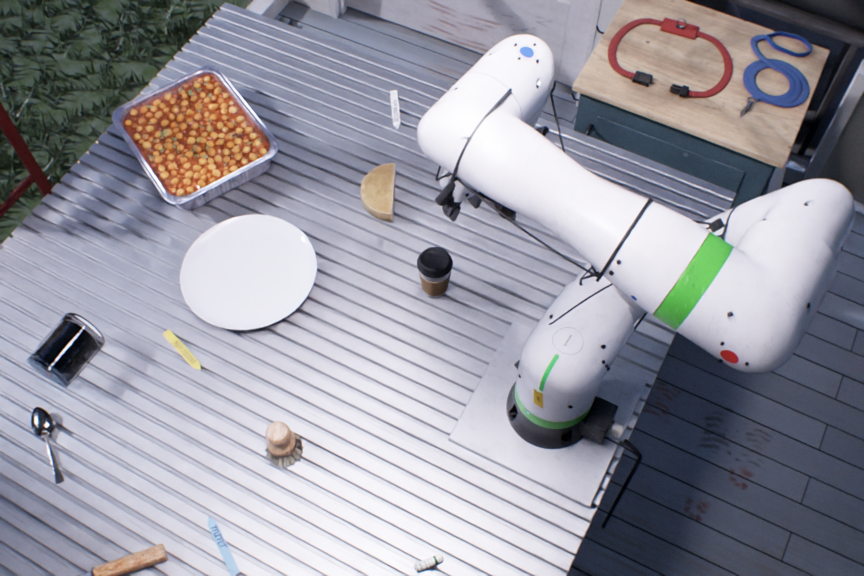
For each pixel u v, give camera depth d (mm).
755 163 2075
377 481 1557
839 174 2676
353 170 1929
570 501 1531
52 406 1643
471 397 1622
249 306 1736
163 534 1515
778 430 2349
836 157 2633
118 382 1679
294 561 1500
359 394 1657
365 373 1665
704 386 2421
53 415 1633
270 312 1727
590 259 1107
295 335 1710
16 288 1790
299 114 2000
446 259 1664
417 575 1472
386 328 1714
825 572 2153
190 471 1573
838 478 2276
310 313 1735
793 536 2202
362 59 2085
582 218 1085
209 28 2169
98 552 1500
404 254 1800
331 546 1500
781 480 2278
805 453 2314
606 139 2256
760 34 2238
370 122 1985
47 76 3297
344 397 1641
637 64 2189
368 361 1692
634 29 2253
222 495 1550
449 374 1661
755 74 2162
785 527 2215
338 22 3184
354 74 2060
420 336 1703
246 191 1893
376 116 1991
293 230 1817
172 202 1800
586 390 1407
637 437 2351
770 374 2435
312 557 1491
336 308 1739
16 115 3216
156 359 1689
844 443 2325
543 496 1536
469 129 1109
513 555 1485
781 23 3144
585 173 1105
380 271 1780
